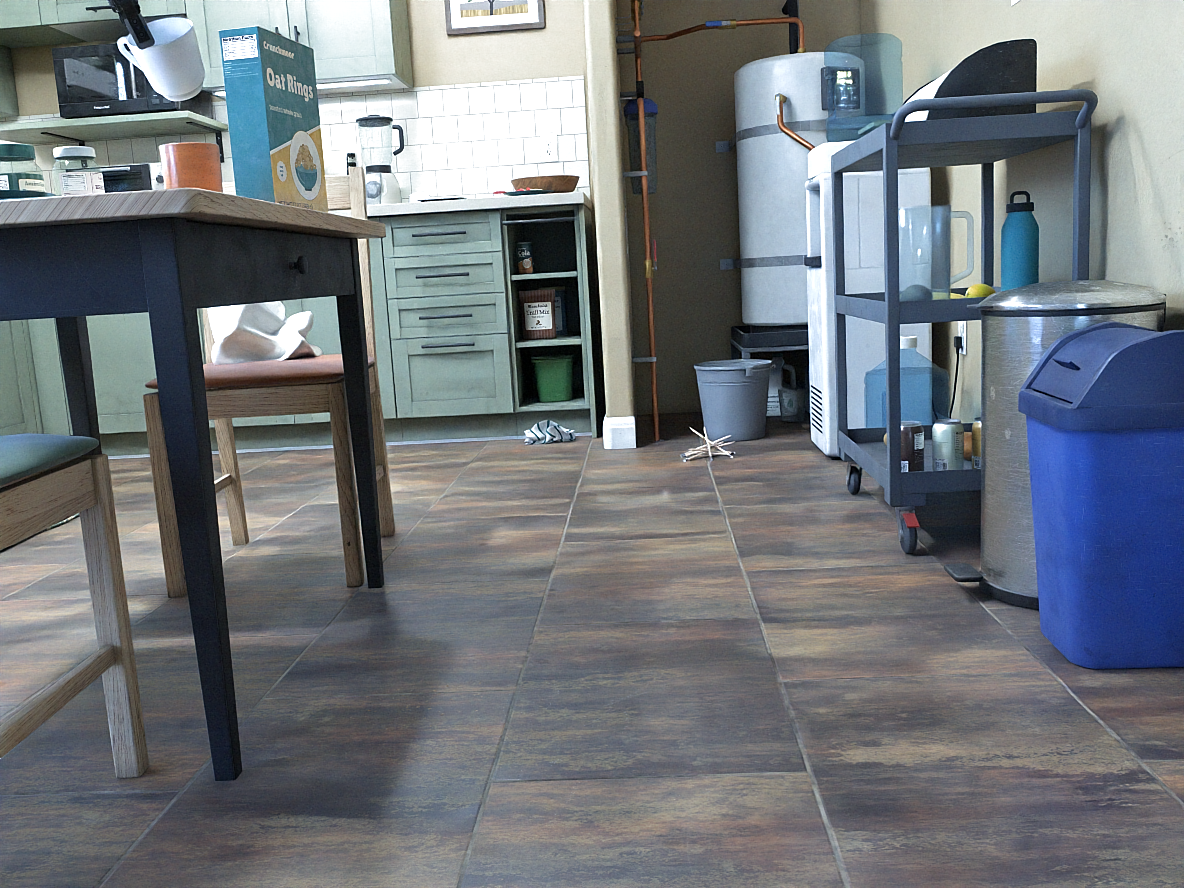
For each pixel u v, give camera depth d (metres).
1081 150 2.106
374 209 3.945
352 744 1.483
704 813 1.241
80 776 1.431
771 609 1.953
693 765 1.362
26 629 2.093
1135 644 1.572
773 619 1.898
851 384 3.283
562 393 4.202
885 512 2.633
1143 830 1.148
